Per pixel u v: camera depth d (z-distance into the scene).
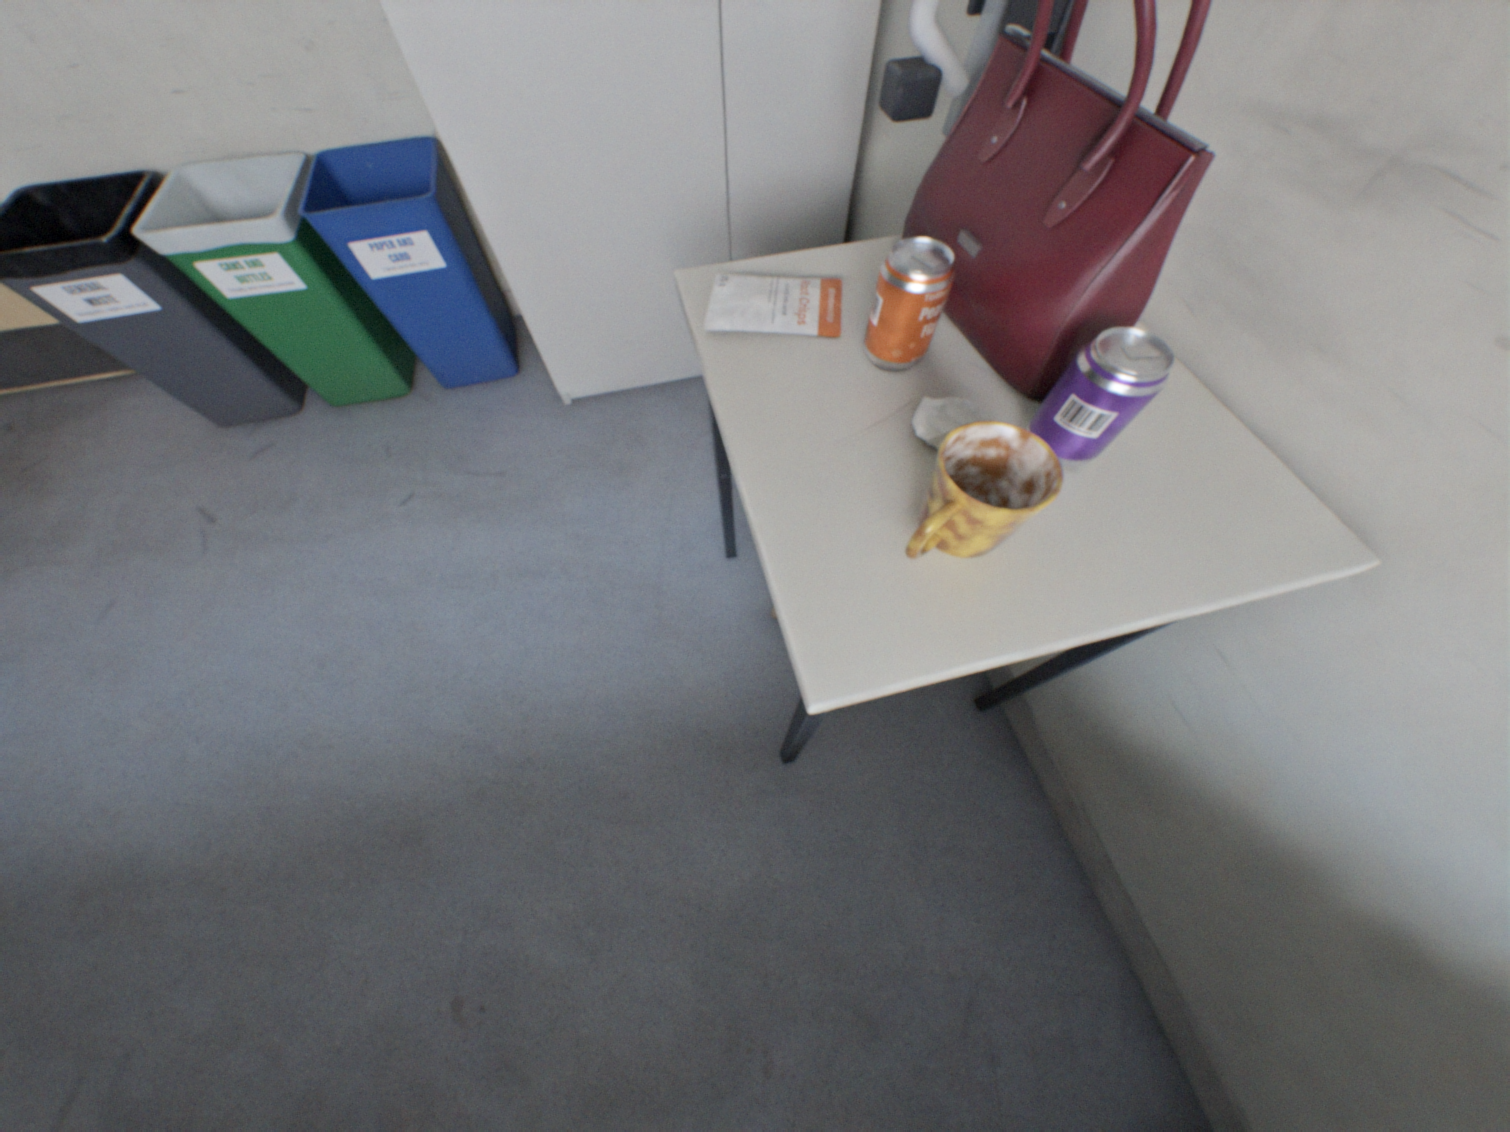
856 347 0.562
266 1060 0.815
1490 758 0.397
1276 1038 0.633
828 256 0.649
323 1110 0.785
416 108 1.242
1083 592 0.411
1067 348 0.456
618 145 0.988
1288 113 0.425
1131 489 0.461
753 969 0.863
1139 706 0.724
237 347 1.332
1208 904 0.686
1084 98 0.403
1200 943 0.715
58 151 1.160
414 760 1.037
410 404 1.542
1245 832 0.610
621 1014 0.837
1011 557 0.428
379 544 1.295
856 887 0.919
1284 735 0.542
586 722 1.069
